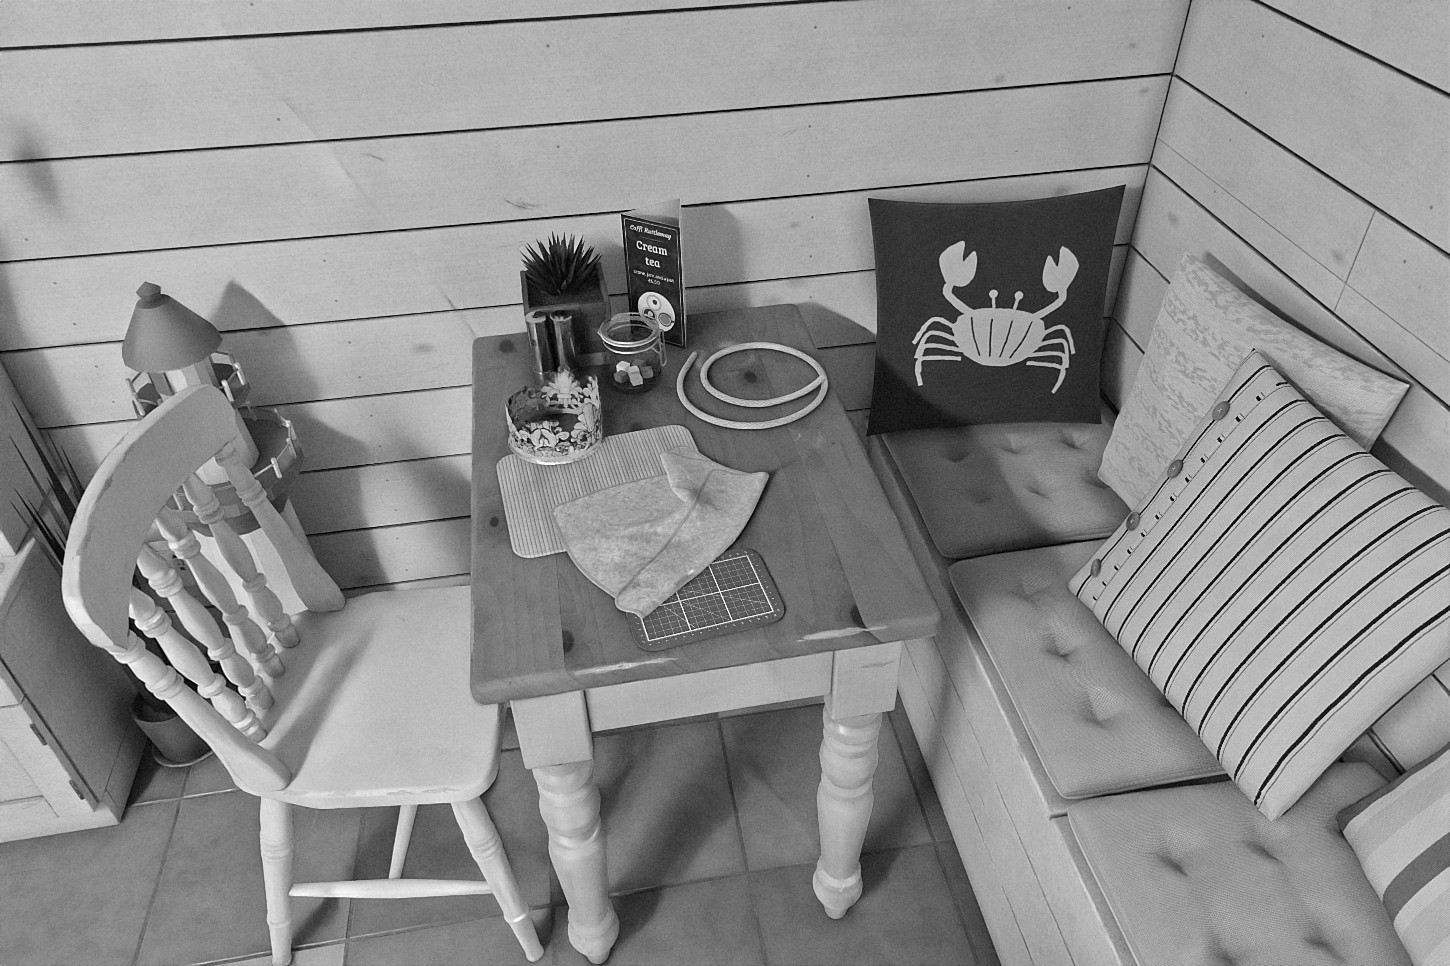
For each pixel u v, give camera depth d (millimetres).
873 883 1793
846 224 1807
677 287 1626
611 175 1685
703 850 1846
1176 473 1408
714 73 1612
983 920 1740
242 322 1740
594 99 1607
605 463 1458
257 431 1790
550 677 1174
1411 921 1130
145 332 1526
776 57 1612
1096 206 1748
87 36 1448
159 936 1750
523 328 1830
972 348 1798
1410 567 1168
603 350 1577
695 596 1257
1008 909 1611
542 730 1276
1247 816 1294
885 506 1383
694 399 1582
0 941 1751
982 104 1713
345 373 1829
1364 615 1193
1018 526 1716
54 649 1764
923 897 1772
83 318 1693
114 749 1925
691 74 1607
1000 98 1712
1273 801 1283
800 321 1752
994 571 1627
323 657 1611
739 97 1641
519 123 1611
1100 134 1781
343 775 1445
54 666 1758
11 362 1720
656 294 1655
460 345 1831
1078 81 1723
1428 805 1144
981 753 1646
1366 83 1330
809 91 1653
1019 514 1728
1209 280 1546
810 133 1696
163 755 2018
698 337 1719
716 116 1654
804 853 1838
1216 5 1605
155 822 1915
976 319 1777
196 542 1434
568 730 1285
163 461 1395
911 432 1911
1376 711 1215
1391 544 1185
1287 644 1250
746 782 1952
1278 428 1309
